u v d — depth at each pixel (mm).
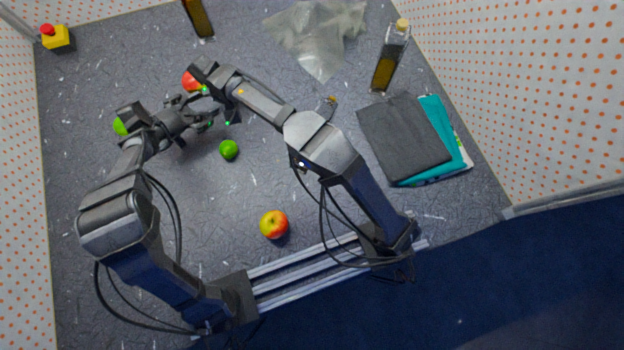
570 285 1546
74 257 741
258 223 772
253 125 864
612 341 1463
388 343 1453
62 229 763
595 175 560
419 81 918
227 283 700
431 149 809
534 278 1556
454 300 1518
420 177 785
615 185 512
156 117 669
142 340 683
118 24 981
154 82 909
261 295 716
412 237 594
